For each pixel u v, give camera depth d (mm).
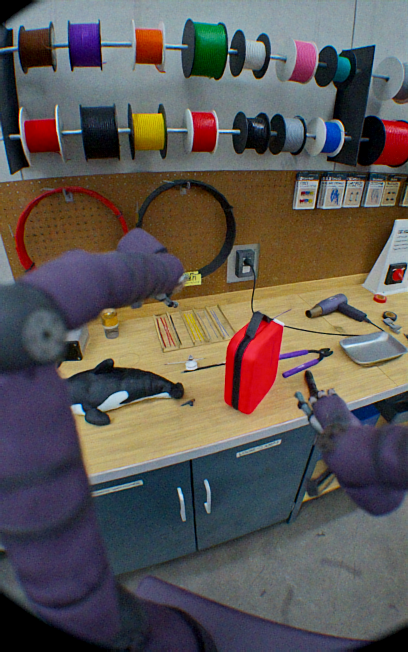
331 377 1089
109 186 1071
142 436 858
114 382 914
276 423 915
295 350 1211
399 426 353
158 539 1068
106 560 291
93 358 1127
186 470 895
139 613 311
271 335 862
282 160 1259
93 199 1074
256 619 443
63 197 1036
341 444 388
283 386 1044
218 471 955
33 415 239
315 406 595
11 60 791
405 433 325
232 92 1067
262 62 919
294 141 1066
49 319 260
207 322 1340
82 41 723
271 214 1342
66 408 270
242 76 1049
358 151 1165
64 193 948
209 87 1035
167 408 947
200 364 1122
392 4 1050
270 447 986
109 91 942
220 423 908
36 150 847
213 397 992
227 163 1192
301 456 1091
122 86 947
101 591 266
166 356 1153
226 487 1024
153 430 877
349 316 1420
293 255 1490
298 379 1075
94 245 1154
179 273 566
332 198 1338
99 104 951
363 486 387
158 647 307
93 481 764
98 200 1081
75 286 308
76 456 270
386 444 337
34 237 1065
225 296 1464
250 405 899
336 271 1636
